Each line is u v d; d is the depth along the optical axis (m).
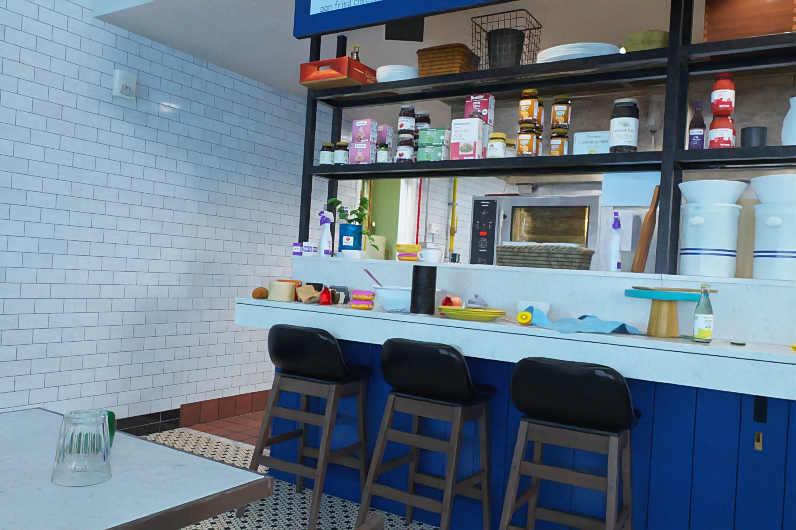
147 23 3.628
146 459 1.125
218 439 4.005
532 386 2.207
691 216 2.430
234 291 4.555
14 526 0.822
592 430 2.170
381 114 5.422
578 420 2.180
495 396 2.717
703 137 2.581
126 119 3.784
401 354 2.517
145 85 3.879
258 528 2.705
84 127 3.572
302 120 5.063
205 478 1.046
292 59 4.109
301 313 2.901
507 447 2.680
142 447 1.193
